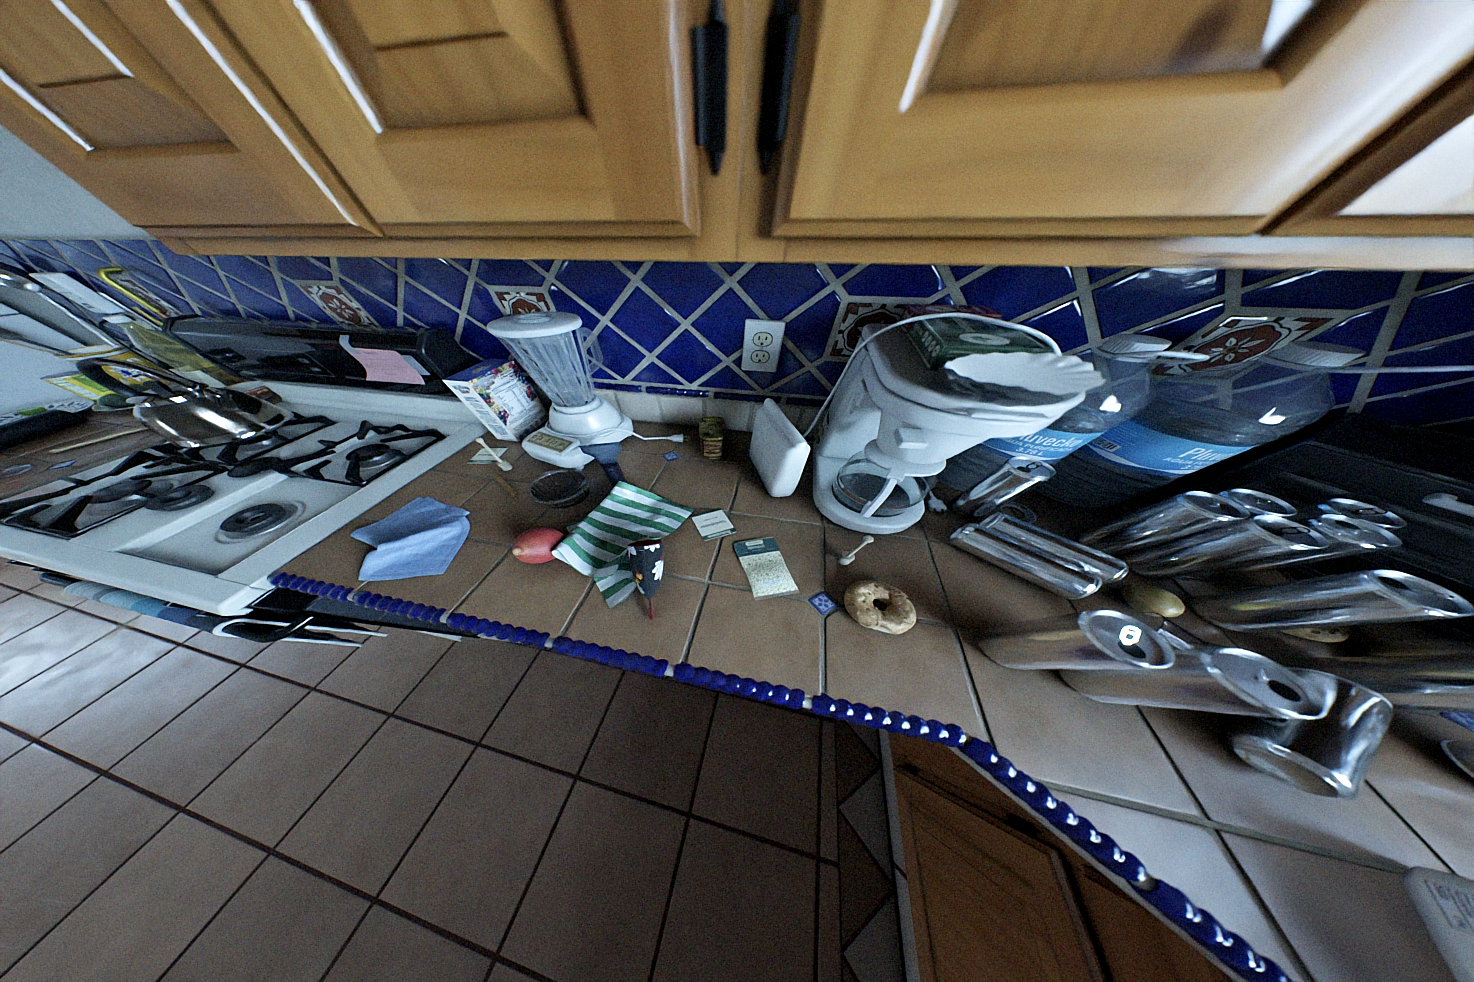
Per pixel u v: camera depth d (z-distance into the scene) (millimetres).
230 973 648
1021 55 135
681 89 159
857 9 128
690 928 683
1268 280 363
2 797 849
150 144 232
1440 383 413
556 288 539
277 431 788
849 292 457
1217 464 583
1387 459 366
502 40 155
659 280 494
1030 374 262
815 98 150
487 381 623
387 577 461
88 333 974
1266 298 375
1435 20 109
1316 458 395
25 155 528
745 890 721
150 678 1067
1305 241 170
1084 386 240
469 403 641
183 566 507
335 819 812
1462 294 342
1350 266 174
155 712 993
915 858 645
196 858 765
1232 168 144
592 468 657
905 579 452
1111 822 272
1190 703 262
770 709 983
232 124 204
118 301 800
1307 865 253
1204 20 120
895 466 419
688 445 719
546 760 896
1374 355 403
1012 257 199
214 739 940
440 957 659
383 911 704
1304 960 221
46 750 924
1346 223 154
